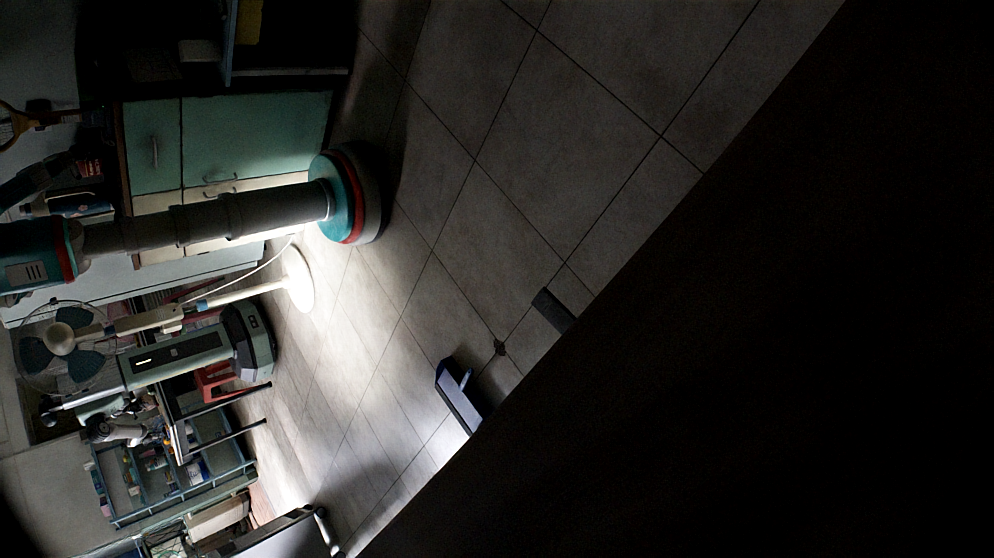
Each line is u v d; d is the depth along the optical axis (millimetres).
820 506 67
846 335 61
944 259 51
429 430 1893
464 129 1375
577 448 104
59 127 1615
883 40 52
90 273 2190
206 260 2638
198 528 5391
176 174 1602
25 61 1380
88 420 2545
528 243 1281
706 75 862
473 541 146
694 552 86
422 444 1962
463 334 1586
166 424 3145
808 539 69
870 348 59
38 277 1176
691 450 83
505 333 1427
